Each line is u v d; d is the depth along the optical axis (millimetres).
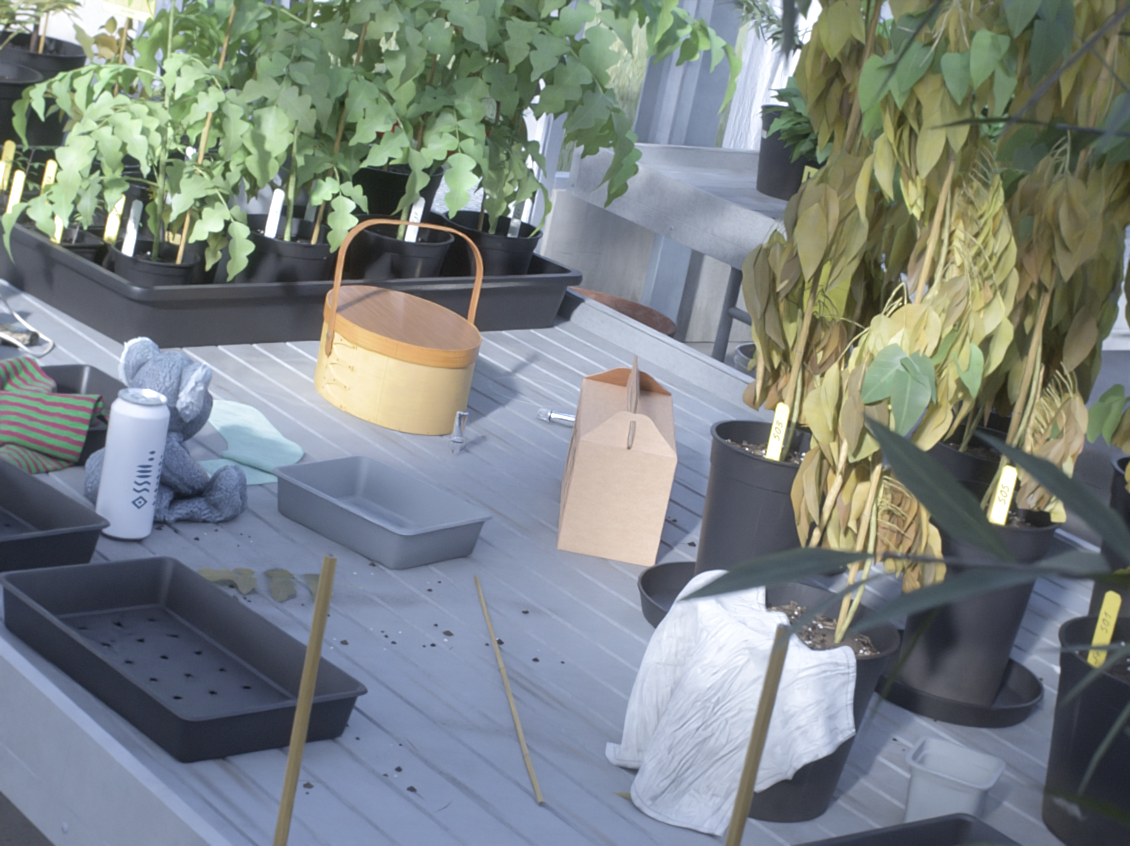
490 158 3933
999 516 2802
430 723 2544
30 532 2822
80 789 2273
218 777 2330
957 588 500
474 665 2715
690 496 3455
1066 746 2551
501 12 3947
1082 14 2744
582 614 2931
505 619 2876
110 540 2858
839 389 2462
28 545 2685
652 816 2430
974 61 2275
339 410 3516
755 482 2866
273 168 3530
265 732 2391
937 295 2382
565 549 3134
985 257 2401
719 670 2413
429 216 4422
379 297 3656
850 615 2506
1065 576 512
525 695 2663
